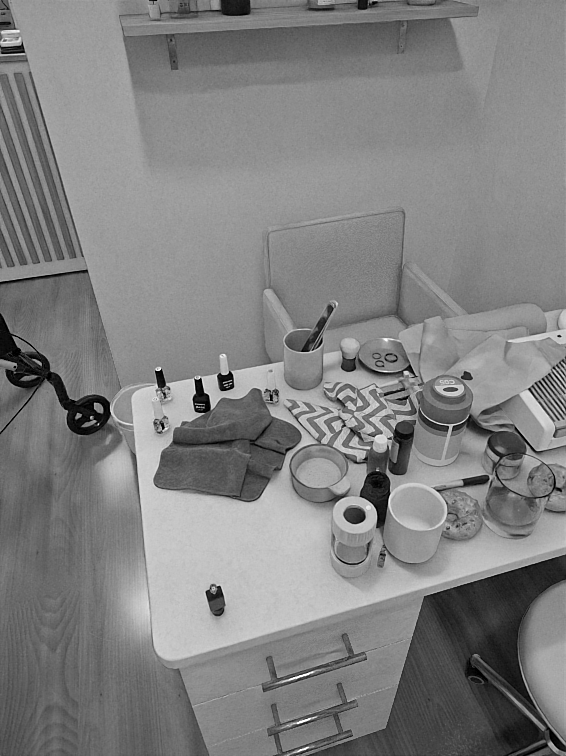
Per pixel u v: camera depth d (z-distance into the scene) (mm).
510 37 1598
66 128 1483
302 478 896
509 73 1631
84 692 1367
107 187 1608
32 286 2878
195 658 707
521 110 1611
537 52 1507
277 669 852
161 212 1699
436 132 1786
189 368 2108
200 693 828
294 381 1077
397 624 873
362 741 1279
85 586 1584
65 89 1426
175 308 1926
